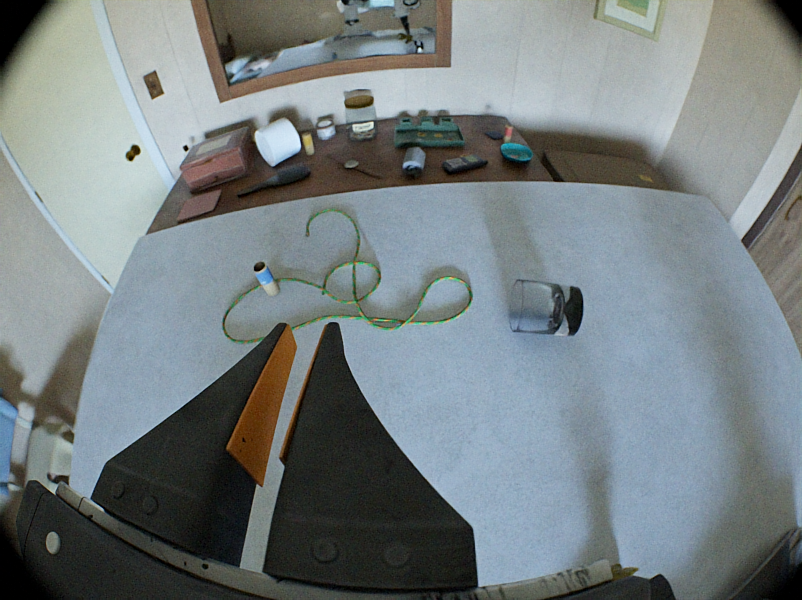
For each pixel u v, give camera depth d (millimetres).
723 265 589
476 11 743
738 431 357
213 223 694
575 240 625
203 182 872
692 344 473
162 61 670
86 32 401
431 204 688
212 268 608
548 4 695
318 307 546
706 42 625
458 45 854
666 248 617
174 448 56
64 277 1153
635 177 1084
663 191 756
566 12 711
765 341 452
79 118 672
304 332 519
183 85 783
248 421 71
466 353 492
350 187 824
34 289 893
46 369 936
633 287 554
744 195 759
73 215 1040
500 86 994
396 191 718
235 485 60
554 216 667
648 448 380
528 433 417
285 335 101
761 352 439
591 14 698
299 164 912
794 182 567
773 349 436
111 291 1592
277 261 609
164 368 477
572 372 465
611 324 510
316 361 88
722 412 386
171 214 829
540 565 306
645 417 409
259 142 873
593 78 932
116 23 451
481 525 348
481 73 949
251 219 689
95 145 813
